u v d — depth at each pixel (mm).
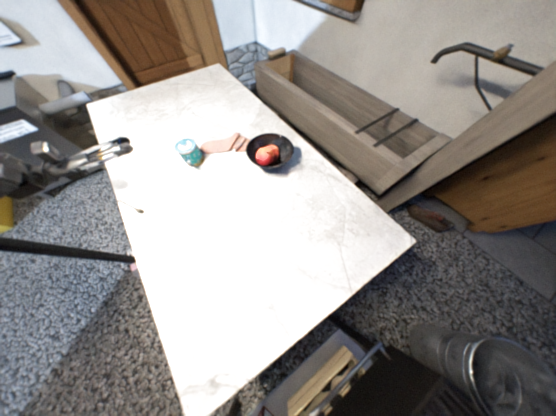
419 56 969
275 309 508
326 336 1059
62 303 1158
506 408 734
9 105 1022
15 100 1052
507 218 1124
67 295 1180
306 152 794
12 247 597
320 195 687
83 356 1028
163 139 844
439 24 848
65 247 753
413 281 1195
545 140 837
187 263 572
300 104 1245
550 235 1332
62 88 1337
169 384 967
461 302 1134
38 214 1470
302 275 551
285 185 711
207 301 520
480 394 818
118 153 574
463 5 764
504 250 1284
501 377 807
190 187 712
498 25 724
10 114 1042
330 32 1277
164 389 958
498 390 794
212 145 815
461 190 1244
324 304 513
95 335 1075
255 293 529
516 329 1064
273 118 907
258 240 605
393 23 977
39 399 945
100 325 1099
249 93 1014
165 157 790
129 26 1663
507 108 607
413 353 1001
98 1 1467
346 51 1263
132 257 1100
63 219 1445
